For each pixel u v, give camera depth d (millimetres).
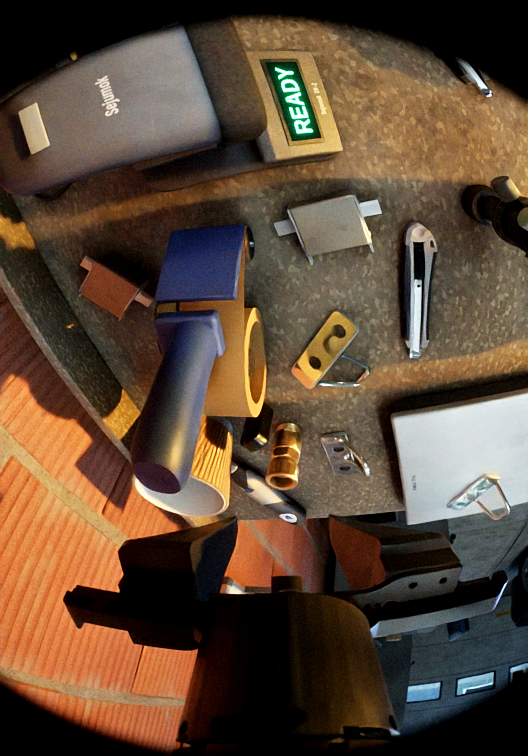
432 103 177
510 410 319
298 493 538
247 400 282
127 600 118
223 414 306
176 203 273
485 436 349
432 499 440
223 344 244
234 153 225
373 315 324
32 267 305
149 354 392
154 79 80
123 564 125
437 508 455
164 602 118
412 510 463
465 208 228
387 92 180
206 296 227
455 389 366
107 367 409
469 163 208
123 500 458
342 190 249
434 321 316
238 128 100
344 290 311
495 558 2623
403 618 103
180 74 80
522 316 291
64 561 331
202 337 221
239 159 228
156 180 245
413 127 198
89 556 369
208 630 93
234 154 226
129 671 342
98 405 385
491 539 2332
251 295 328
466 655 3170
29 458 328
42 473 340
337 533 175
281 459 387
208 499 416
